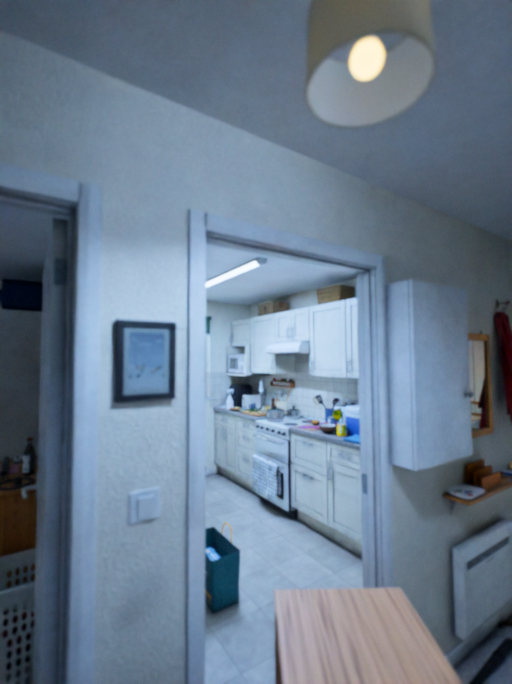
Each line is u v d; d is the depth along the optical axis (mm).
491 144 1331
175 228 1087
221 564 2195
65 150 929
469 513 1959
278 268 3137
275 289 4083
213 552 2316
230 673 1750
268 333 4254
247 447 4103
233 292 4253
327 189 1461
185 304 1093
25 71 887
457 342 1695
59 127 923
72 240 950
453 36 883
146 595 989
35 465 2444
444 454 1588
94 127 971
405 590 1619
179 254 1090
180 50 919
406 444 1514
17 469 2344
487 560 1874
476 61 958
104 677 921
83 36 877
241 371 4632
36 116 896
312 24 663
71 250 948
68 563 888
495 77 1013
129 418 986
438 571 1770
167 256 1069
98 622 919
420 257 1812
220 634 1998
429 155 1401
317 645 968
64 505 911
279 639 990
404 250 1738
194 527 1058
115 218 990
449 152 1381
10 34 871
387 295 1613
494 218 2037
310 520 3268
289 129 1237
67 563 899
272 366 4155
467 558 1771
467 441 1703
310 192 1408
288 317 3919
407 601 1142
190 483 1058
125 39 886
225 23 845
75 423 902
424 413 1517
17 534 1974
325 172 1460
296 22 844
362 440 1638
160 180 1068
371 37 671
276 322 4108
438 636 1744
